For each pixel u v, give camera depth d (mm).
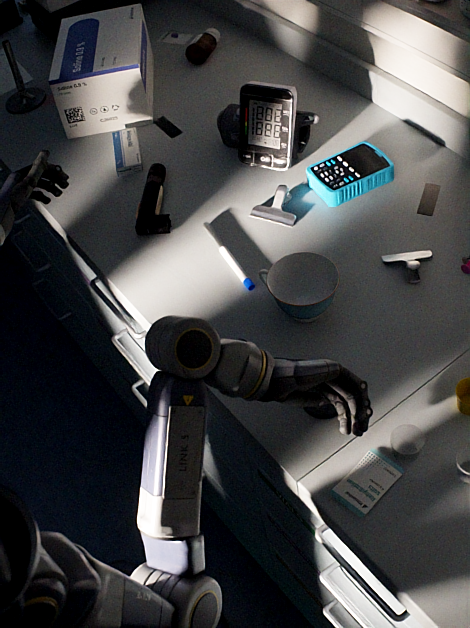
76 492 2025
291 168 1346
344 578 1164
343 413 971
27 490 2046
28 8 1718
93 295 1591
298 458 991
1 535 559
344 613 1299
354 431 949
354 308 1133
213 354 829
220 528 1912
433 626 831
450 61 1156
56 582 607
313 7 1453
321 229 1243
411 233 1213
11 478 2075
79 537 1940
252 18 1616
